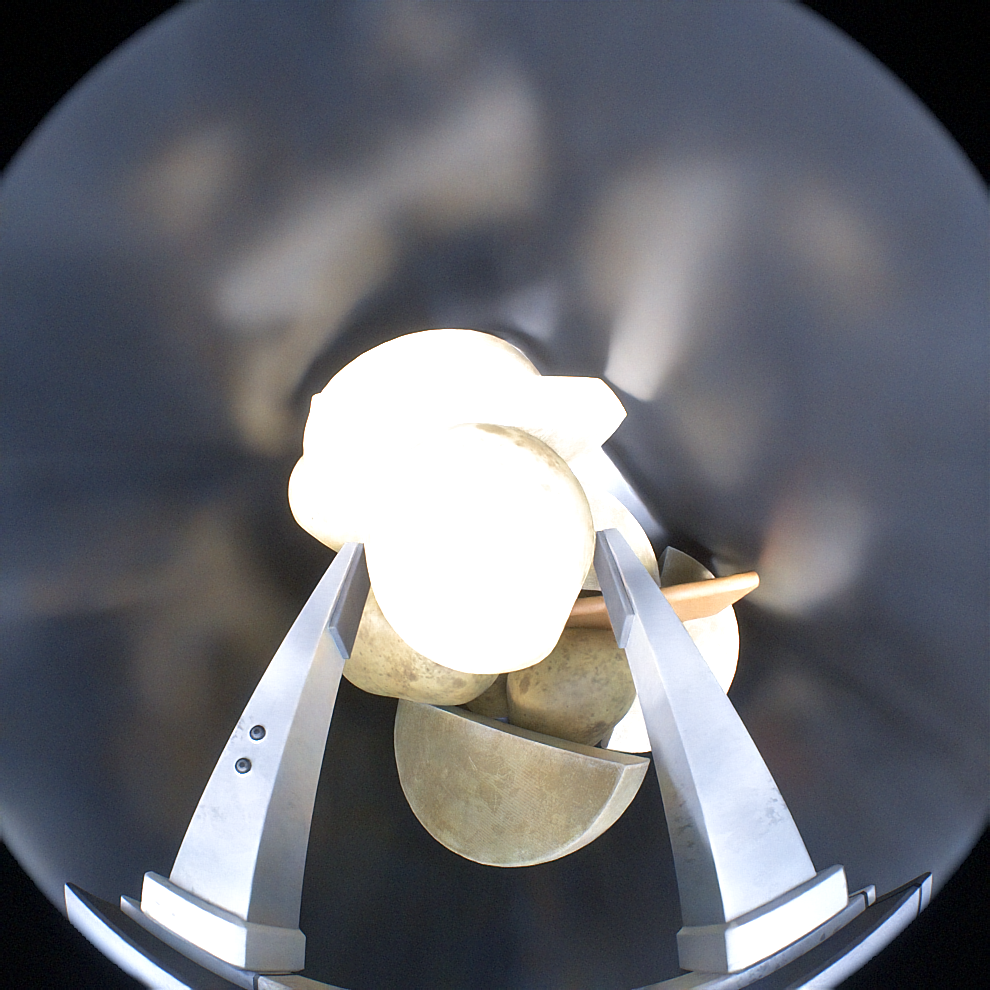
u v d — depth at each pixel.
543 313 0.200
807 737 0.151
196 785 0.092
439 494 0.089
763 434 0.105
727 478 0.148
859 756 0.108
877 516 0.070
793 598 0.151
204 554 0.174
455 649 0.090
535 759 0.141
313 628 0.083
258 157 0.058
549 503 0.092
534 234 0.134
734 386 0.103
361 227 0.110
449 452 0.094
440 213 0.126
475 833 0.137
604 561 0.103
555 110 0.065
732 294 0.076
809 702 0.163
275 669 0.073
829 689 0.147
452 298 0.205
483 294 0.209
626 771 0.118
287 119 0.052
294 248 0.098
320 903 0.087
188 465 0.149
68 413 0.067
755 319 0.075
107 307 0.057
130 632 0.109
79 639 0.084
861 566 0.087
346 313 0.152
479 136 0.084
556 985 0.089
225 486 0.189
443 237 0.143
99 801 0.050
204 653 0.139
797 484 0.102
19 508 0.061
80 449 0.081
